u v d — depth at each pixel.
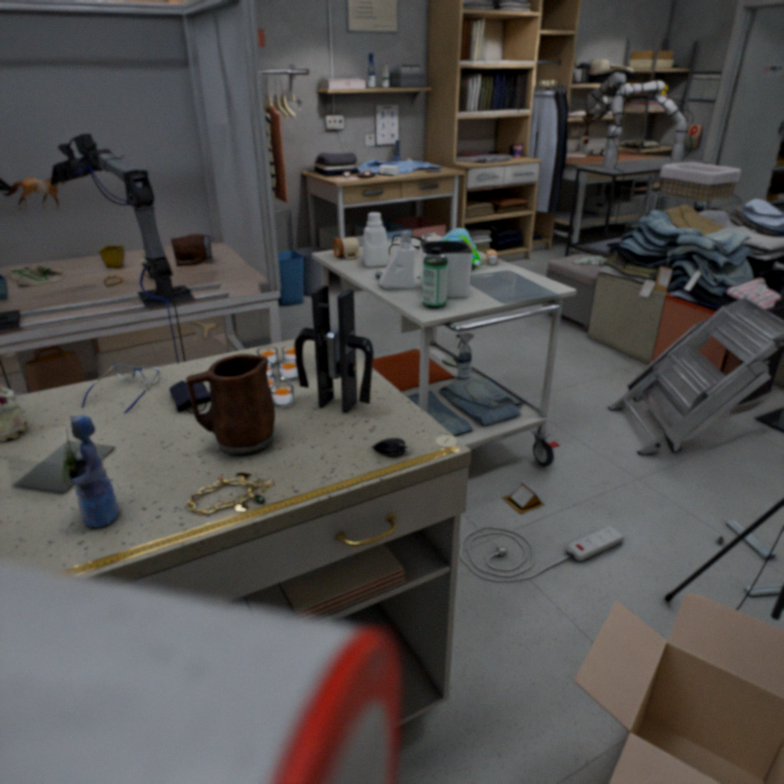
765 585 2.077
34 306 2.411
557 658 1.845
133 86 2.844
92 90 2.776
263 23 4.359
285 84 4.599
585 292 4.001
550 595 2.065
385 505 1.180
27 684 0.078
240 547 1.051
